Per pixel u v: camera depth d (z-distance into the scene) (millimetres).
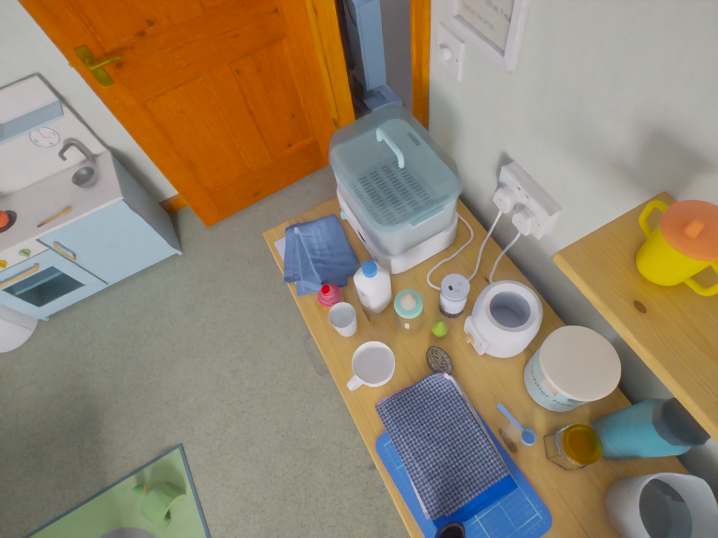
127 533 1579
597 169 650
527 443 801
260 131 1947
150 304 2054
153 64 1483
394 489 806
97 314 2059
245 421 1735
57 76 1567
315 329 982
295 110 1966
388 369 905
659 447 609
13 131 1533
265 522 1551
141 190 2038
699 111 467
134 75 1478
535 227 822
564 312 953
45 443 1782
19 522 1643
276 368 1829
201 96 1677
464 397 861
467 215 1087
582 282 507
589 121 618
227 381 1825
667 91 490
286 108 1932
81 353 1967
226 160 1978
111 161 1809
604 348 732
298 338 1884
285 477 1617
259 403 1764
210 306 2012
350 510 1540
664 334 466
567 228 792
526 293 831
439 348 896
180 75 1560
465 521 751
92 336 2004
